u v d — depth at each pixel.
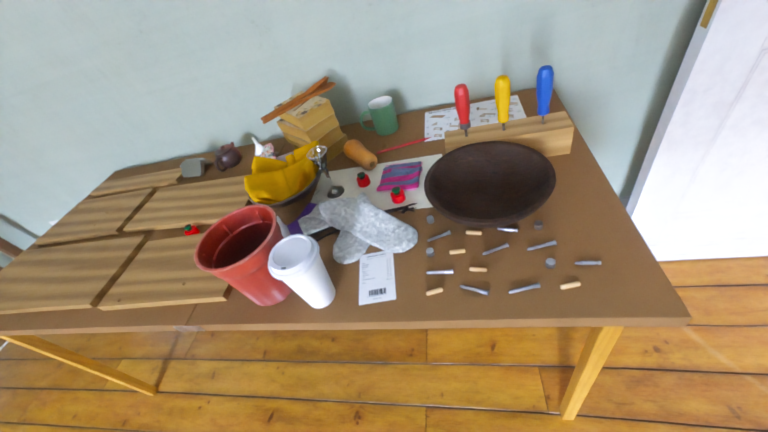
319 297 0.600
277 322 0.633
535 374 1.098
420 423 1.090
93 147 1.405
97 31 1.041
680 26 0.853
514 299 0.535
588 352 0.671
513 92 0.989
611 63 0.931
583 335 1.141
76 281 0.890
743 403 0.922
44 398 1.610
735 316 1.066
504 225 0.593
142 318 0.744
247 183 0.841
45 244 1.126
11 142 1.442
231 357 1.474
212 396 1.366
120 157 1.429
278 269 0.530
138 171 1.372
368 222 0.720
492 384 1.112
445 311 0.554
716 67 0.753
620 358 1.065
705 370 0.991
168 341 1.642
